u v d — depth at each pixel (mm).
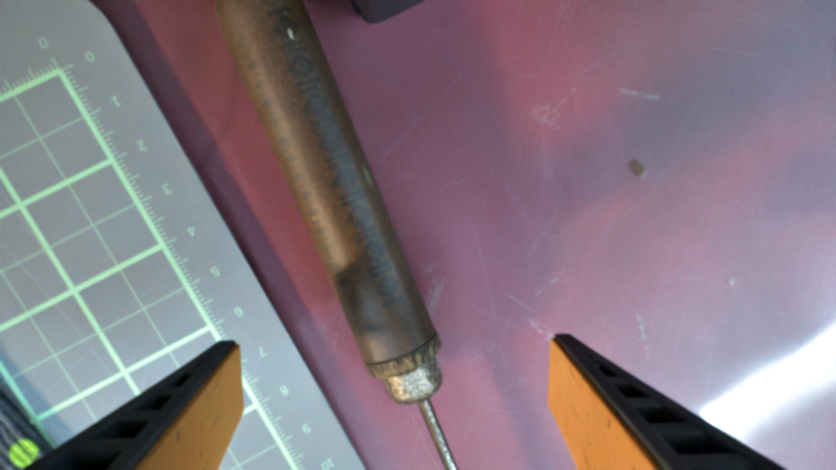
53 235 160
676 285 191
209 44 165
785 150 193
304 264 173
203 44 165
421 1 165
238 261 167
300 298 174
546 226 183
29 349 161
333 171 151
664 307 191
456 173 178
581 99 182
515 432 186
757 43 189
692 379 194
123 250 162
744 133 190
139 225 163
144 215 163
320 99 150
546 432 188
